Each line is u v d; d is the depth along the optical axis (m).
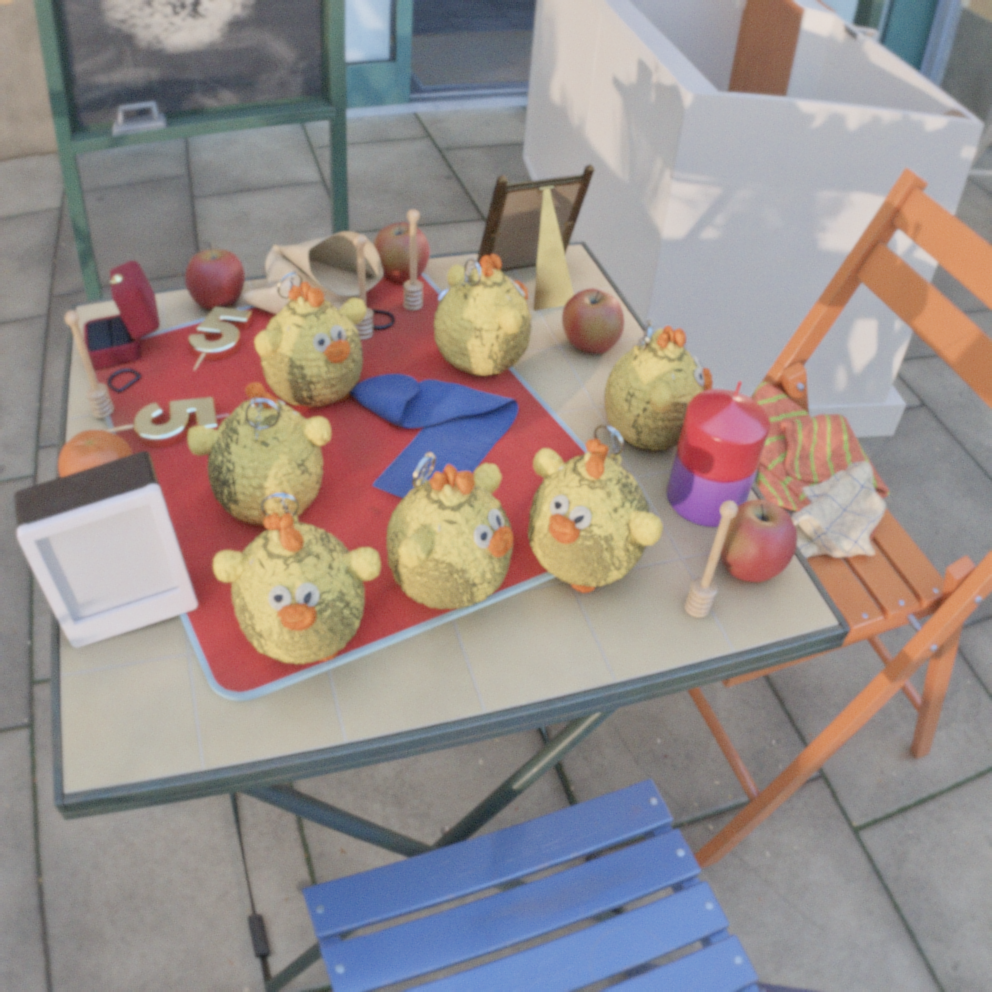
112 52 1.656
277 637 0.604
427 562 0.644
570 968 0.751
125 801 0.571
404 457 0.806
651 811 0.868
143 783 0.572
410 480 0.787
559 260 0.985
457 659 0.670
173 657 0.647
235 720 0.616
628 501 0.677
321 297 0.786
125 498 0.579
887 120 1.509
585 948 0.765
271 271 0.944
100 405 0.807
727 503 0.646
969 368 1.049
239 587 0.608
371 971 0.735
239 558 0.605
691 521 0.786
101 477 0.591
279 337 0.788
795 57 2.074
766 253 1.672
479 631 0.689
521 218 0.978
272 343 0.784
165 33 1.670
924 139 1.545
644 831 0.855
